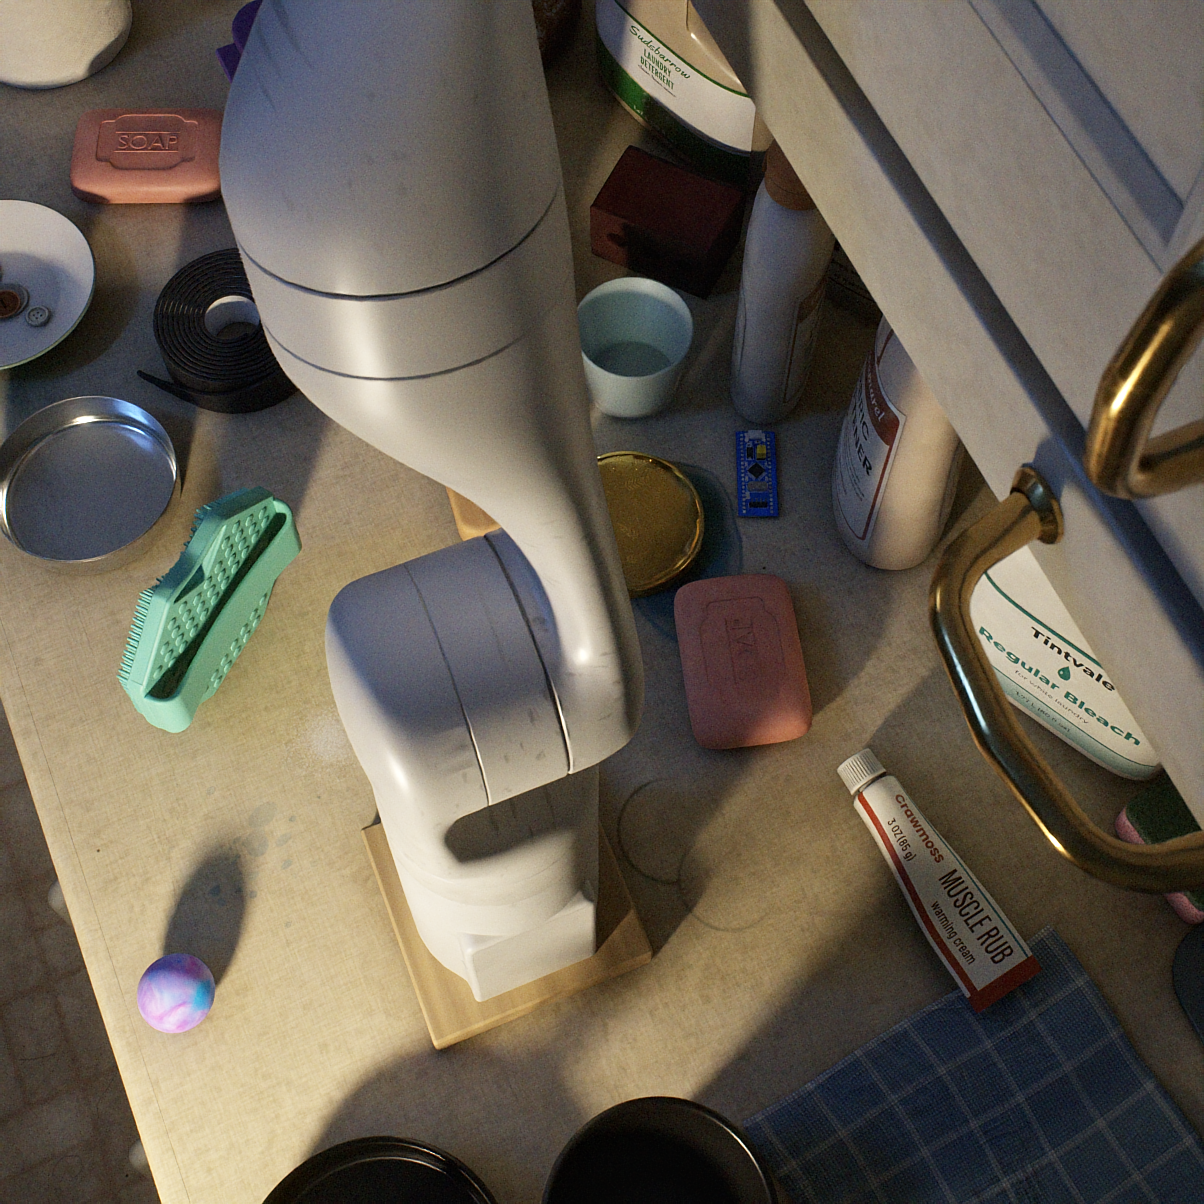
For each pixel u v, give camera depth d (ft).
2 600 3.350
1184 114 1.236
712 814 3.198
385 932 3.083
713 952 3.084
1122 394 1.076
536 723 2.134
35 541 3.406
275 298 1.686
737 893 3.133
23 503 3.443
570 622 2.094
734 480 3.515
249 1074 2.967
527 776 2.177
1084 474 1.495
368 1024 3.011
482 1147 2.925
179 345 3.506
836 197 1.760
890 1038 3.021
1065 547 1.569
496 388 1.749
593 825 2.633
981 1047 3.019
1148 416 1.089
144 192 3.720
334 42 1.522
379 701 2.092
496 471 1.838
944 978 3.075
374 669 2.101
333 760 3.224
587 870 2.743
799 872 3.154
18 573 3.376
